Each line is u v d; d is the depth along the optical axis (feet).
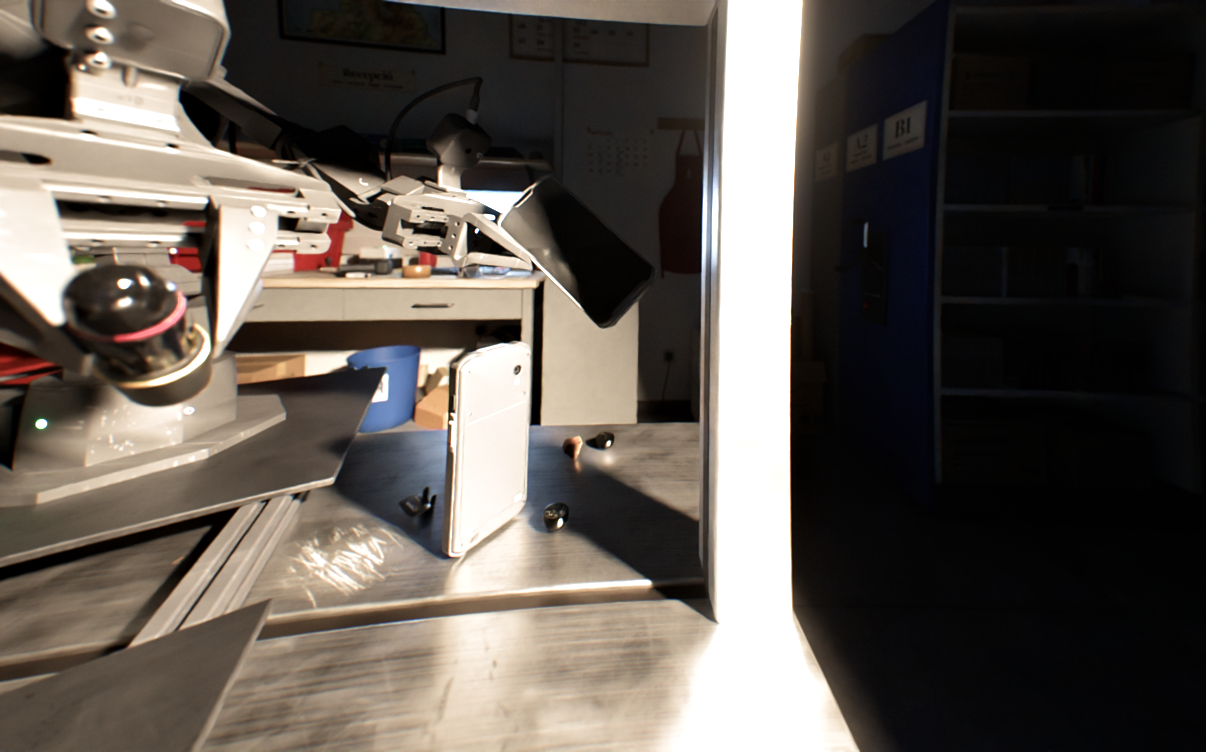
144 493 1.292
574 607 1.006
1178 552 5.348
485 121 8.167
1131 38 6.375
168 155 0.741
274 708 0.834
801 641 0.945
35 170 0.642
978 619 4.175
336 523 1.304
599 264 1.276
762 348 0.969
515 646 0.919
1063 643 4.034
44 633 1.022
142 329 0.475
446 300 5.673
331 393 2.022
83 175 0.671
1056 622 4.233
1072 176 5.856
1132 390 5.784
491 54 8.164
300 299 5.537
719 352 0.963
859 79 7.132
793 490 5.963
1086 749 3.278
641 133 8.402
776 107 0.965
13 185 0.603
